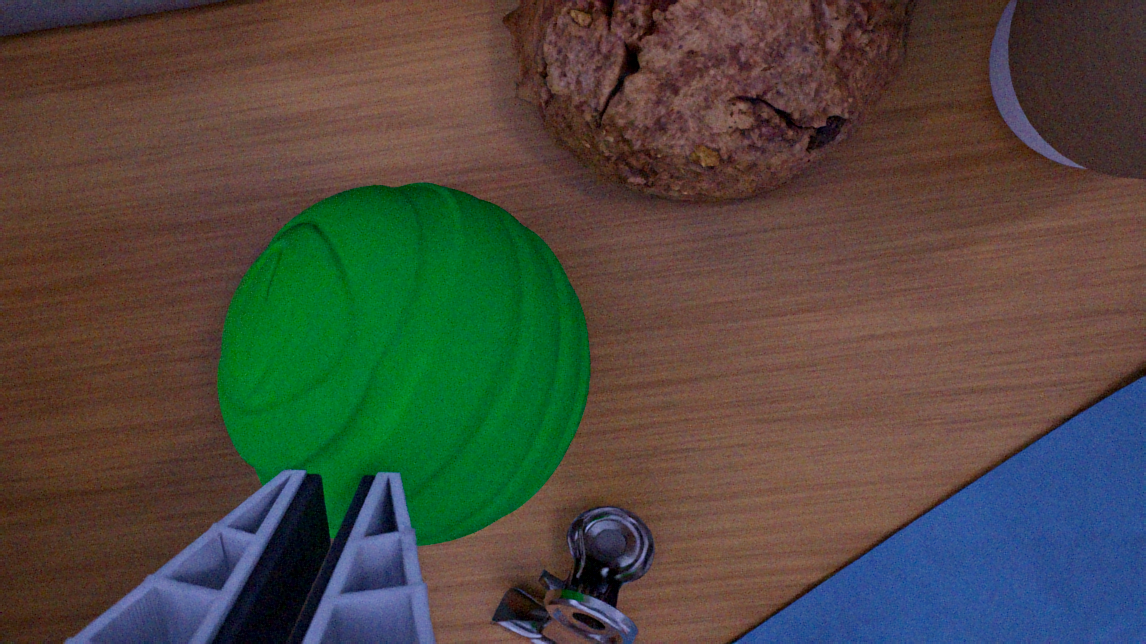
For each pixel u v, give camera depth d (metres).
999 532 0.166
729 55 0.132
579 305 0.139
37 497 0.183
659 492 0.172
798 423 0.169
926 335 0.165
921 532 0.167
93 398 0.180
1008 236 0.162
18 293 0.179
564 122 0.148
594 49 0.137
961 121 0.160
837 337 0.166
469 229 0.120
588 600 0.144
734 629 0.174
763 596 0.173
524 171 0.168
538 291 0.122
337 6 0.167
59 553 0.184
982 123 0.160
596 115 0.141
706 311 0.168
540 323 0.119
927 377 0.166
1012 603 0.167
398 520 0.093
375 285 0.110
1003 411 0.165
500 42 0.166
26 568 0.185
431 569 0.178
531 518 0.175
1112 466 0.163
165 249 0.175
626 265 0.168
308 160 0.171
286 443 0.112
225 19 0.169
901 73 0.160
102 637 0.078
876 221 0.163
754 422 0.169
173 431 0.179
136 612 0.081
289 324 0.112
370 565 0.090
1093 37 0.114
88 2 0.159
